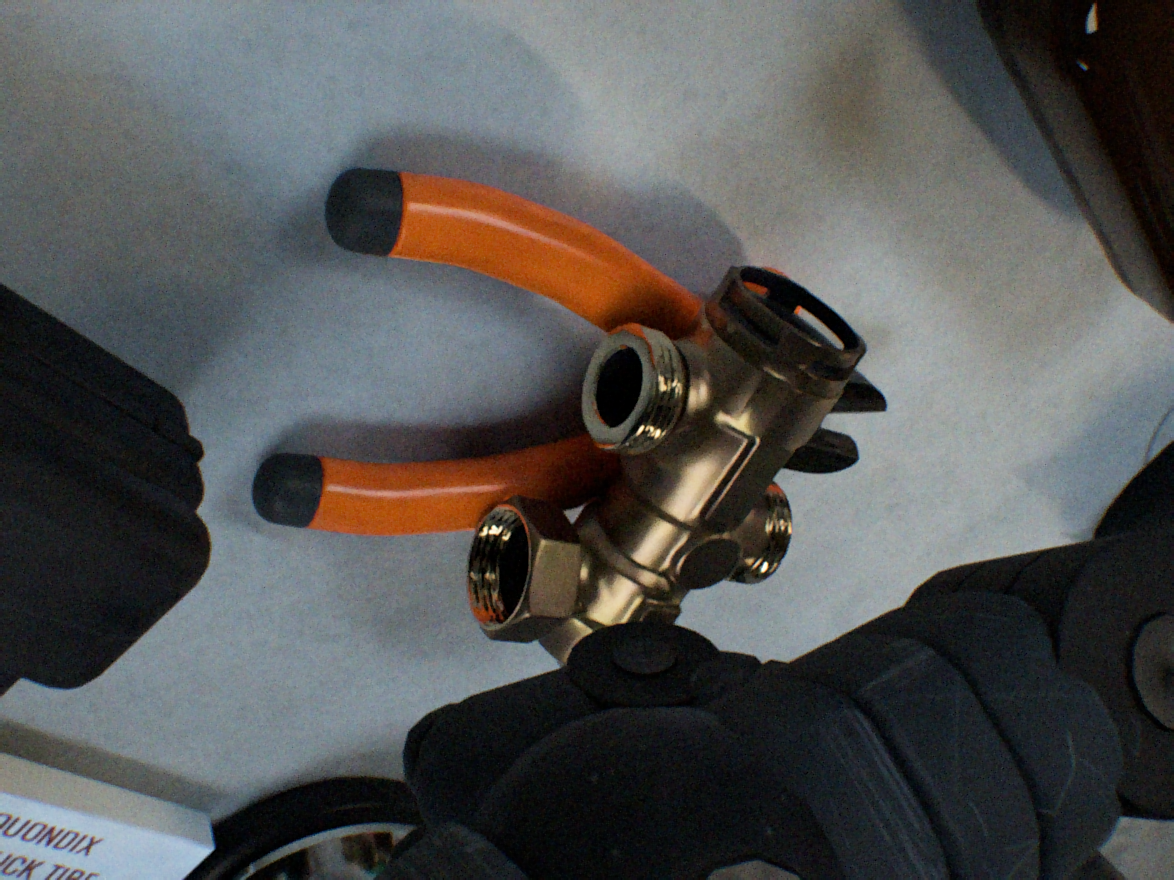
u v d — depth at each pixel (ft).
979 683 0.259
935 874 0.238
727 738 0.244
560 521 0.814
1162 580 0.283
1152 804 0.266
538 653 1.061
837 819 0.235
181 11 0.620
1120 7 0.690
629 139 0.783
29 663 0.606
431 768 0.390
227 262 0.714
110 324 0.706
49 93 0.617
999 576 0.304
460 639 1.006
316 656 0.945
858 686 0.255
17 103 0.613
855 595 1.225
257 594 0.880
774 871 0.218
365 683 0.988
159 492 0.619
